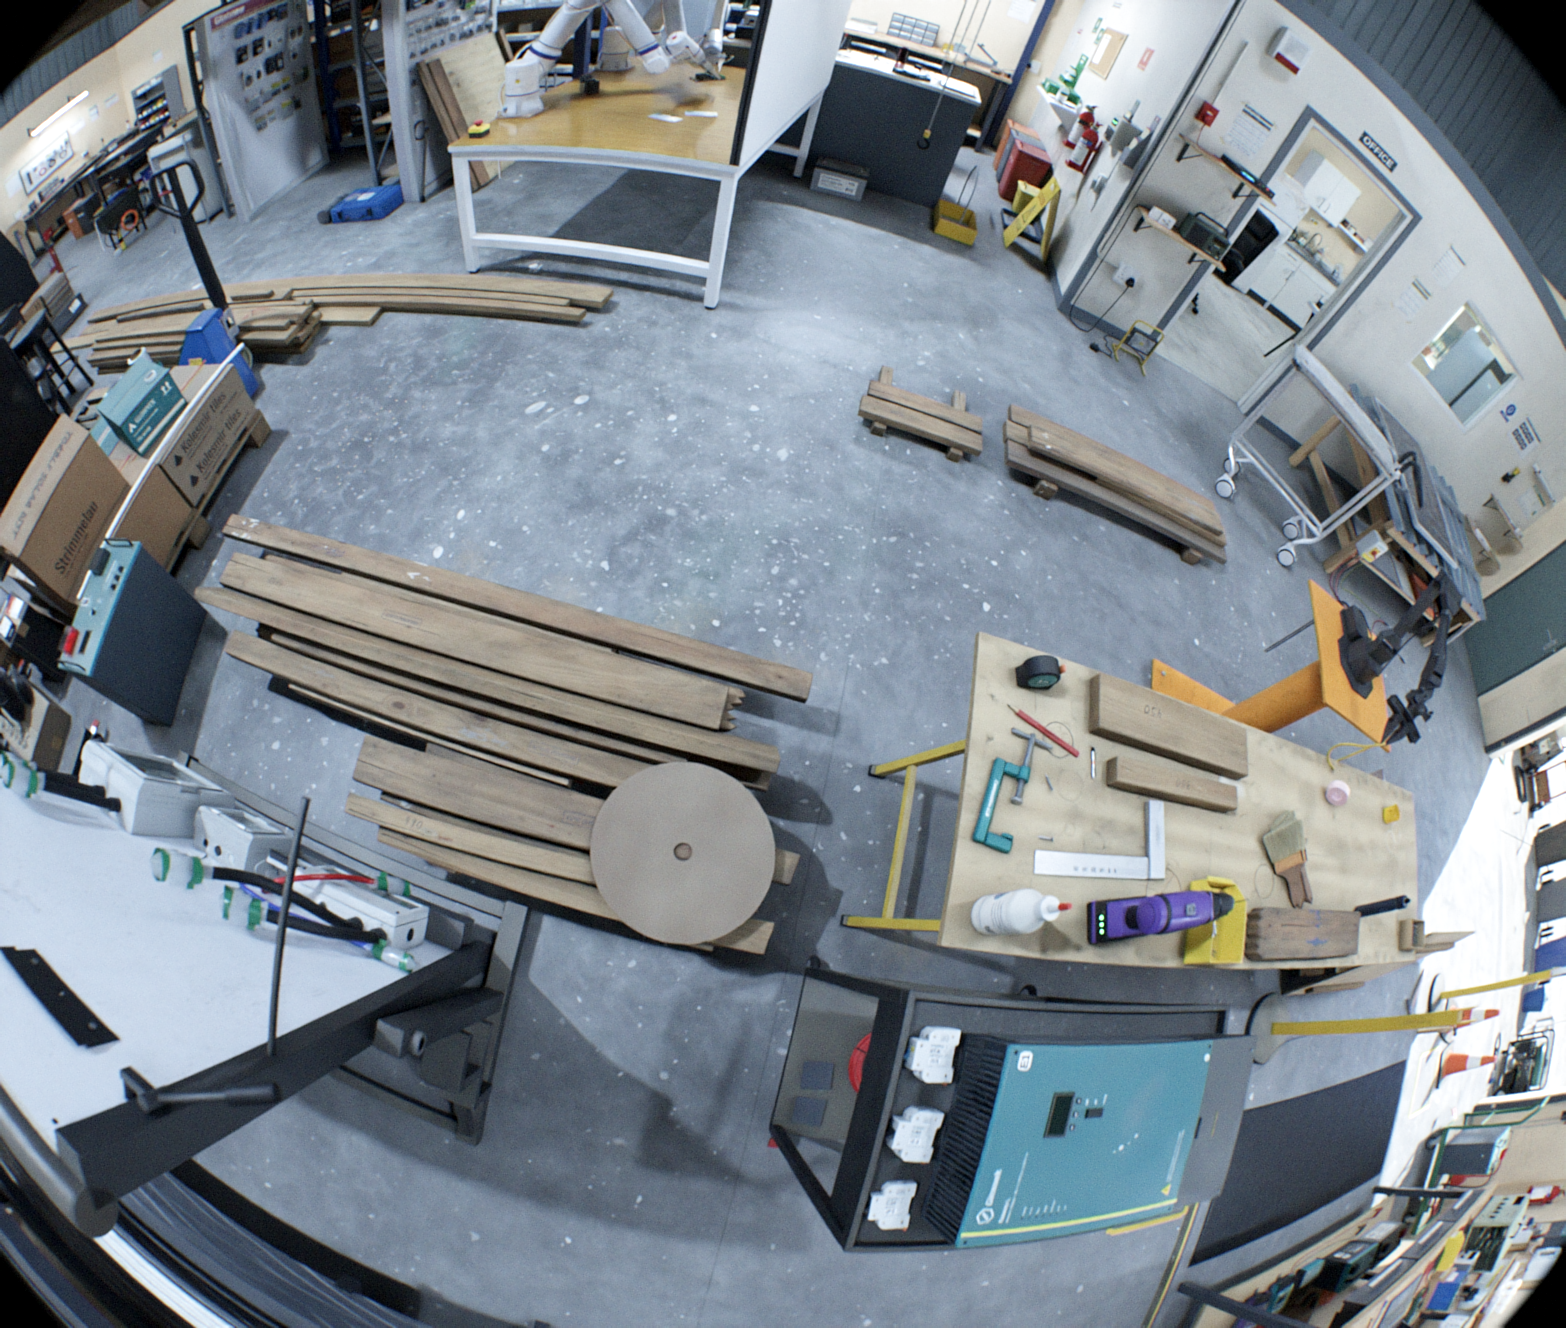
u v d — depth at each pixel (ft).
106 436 4.188
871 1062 2.899
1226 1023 2.859
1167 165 6.483
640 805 4.412
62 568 3.216
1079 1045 2.377
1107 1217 1.977
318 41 6.033
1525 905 7.688
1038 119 12.499
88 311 6.535
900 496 7.241
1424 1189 3.227
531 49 5.314
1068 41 10.002
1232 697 7.188
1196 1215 4.347
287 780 4.763
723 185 6.132
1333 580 8.822
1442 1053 5.492
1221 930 3.218
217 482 5.338
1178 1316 3.638
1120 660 6.978
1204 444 9.418
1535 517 7.314
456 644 4.830
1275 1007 5.426
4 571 4.165
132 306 6.429
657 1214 3.979
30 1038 0.566
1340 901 3.510
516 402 6.854
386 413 6.505
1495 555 8.969
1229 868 3.431
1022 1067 2.271
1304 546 9.129
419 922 3.902
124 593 3.613
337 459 6.142
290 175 8.519
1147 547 7.859
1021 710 3.541
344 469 6.108
